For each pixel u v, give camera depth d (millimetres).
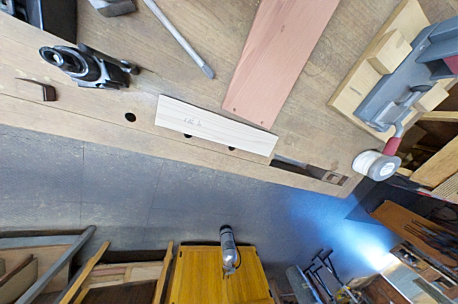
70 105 227
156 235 1561
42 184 1075
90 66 167
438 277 2860
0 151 944
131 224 1417
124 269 1328
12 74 202
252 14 228
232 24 228
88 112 235
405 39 270
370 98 316
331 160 421
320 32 247
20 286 1090
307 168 510
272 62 249
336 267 3200
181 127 260
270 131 329
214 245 1829
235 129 287
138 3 196
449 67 282
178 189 1366
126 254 1576
